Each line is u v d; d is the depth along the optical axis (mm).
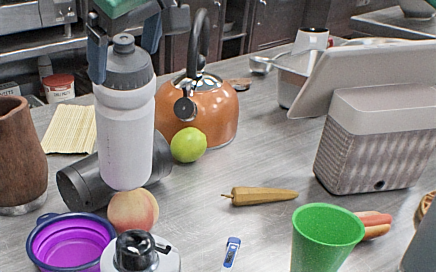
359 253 618
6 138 622
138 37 3019
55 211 724
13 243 663
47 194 765
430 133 655
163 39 2673
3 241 668
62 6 2278
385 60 640
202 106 815
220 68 1234
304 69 1035
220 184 770
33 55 2286
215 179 783
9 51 2236
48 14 2222
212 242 648
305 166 806
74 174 657
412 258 544
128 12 370
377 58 634
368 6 3158
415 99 646
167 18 333
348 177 693
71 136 918
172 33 340
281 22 3068
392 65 654
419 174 707
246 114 991
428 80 702
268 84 1127
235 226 676
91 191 661
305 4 3114
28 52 2264
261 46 3096
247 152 855
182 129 808
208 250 635
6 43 2351
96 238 643
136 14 380
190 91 788
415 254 538
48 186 785
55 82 2591
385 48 620
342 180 697
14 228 692
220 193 748
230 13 3082
